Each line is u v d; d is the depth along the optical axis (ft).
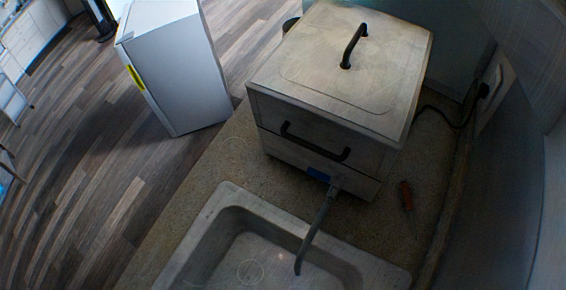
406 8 2.036
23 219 5.721
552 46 0.442
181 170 5.868
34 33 9.400
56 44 10.196
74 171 6.249
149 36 3.954
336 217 2.049
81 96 7.660
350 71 1.590
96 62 8.436
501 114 1.332
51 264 5.022
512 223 0.814
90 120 7.035
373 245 1.908
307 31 1.815
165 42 4.161
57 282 4.789
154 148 6.232
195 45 4.412
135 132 6.544
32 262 5.052
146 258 2.042
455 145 2.186
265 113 1.797
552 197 0.557
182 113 5.685
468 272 1.041
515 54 0.610
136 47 4.031
